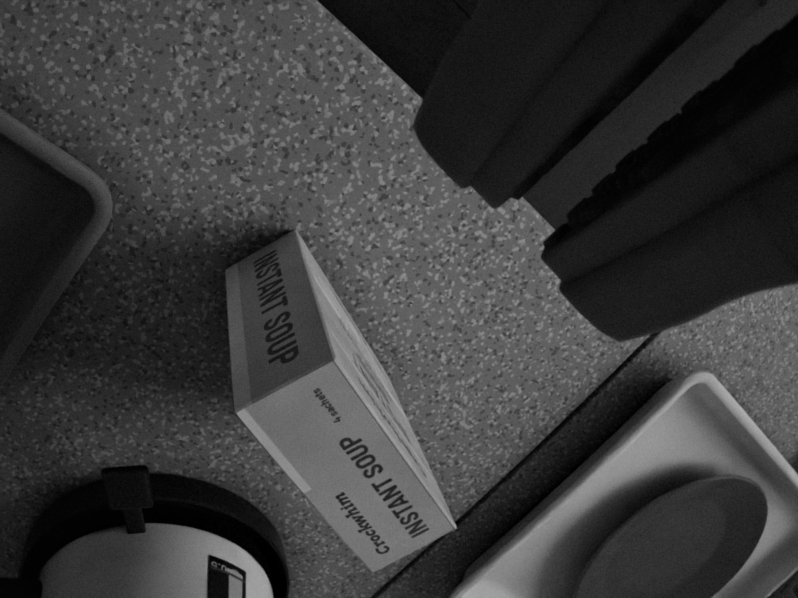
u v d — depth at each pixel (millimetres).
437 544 486
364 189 350
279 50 308
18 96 286
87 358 353
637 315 51
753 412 513
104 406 368
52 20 275
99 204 290
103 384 362
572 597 558
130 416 375
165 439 388
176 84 303
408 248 371
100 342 351
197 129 315
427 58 1222
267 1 296
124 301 344
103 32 284
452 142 53
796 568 604
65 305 337
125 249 332
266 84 313
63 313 338
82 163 283
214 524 395
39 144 271
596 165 678
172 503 389
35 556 382
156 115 307
